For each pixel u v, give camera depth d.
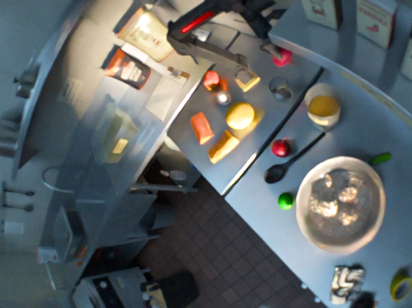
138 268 2.076
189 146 1.012
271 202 0.745
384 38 0.200
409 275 0.358
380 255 0.469
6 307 0.877
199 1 0.901
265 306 1.416
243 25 0.859
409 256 0.388
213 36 1.061
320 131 0.682
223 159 0.894
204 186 1.983
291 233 0.679
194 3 0.963
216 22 1.072
